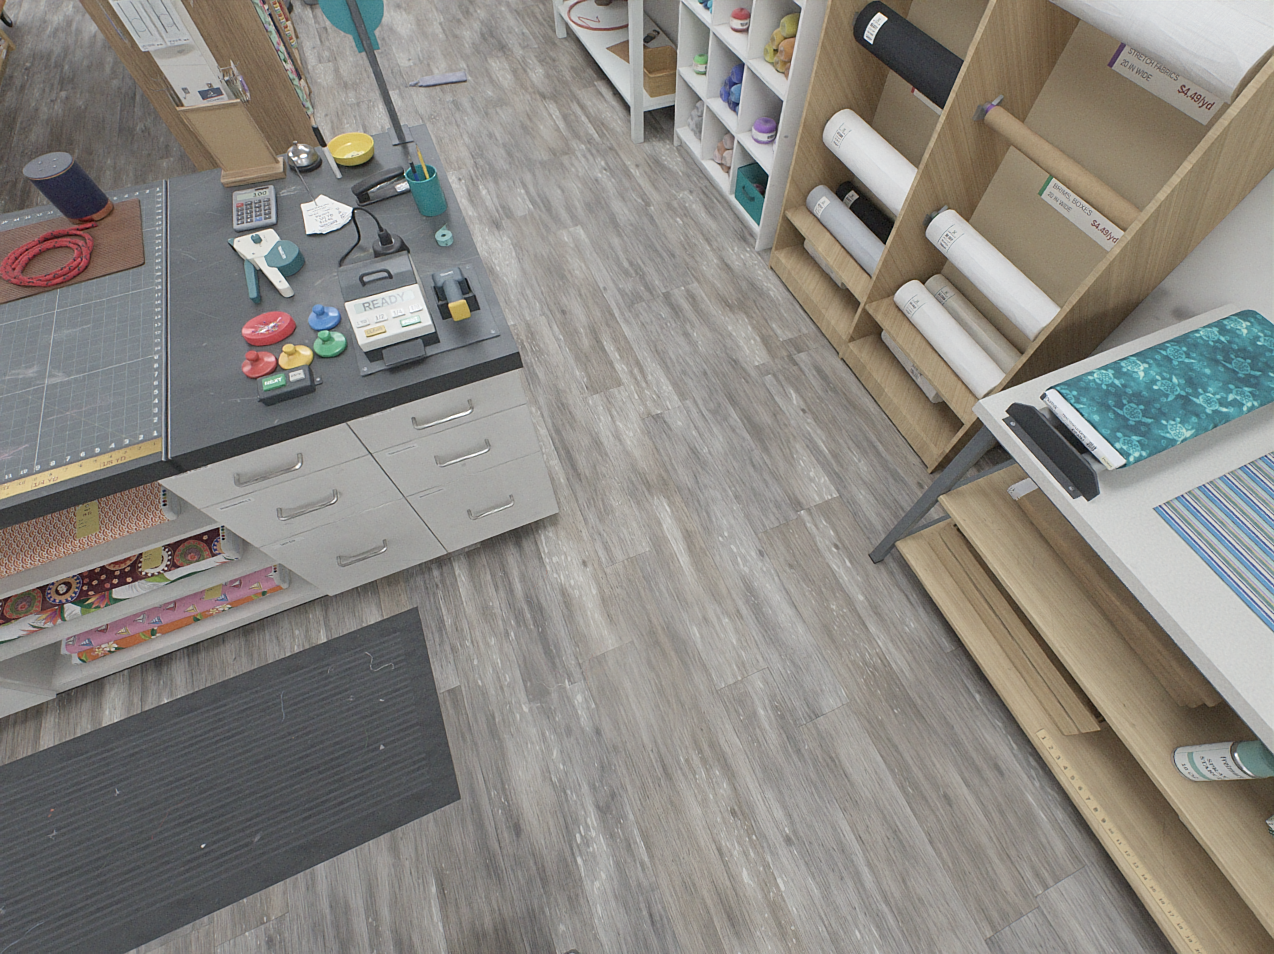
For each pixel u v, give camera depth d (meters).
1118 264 1.339
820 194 2.350
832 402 2.320
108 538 1.302
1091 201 1.408
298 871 1.521
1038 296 1.639
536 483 1.742
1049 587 1.411
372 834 1.563
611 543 2.003
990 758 1.668
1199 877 1.370
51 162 1.355
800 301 2.568
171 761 1.644
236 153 1.491
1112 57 1.455
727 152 2.817
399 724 1.696
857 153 2.034
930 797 1.617
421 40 3.835
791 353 2.452
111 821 1.569
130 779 1.619
